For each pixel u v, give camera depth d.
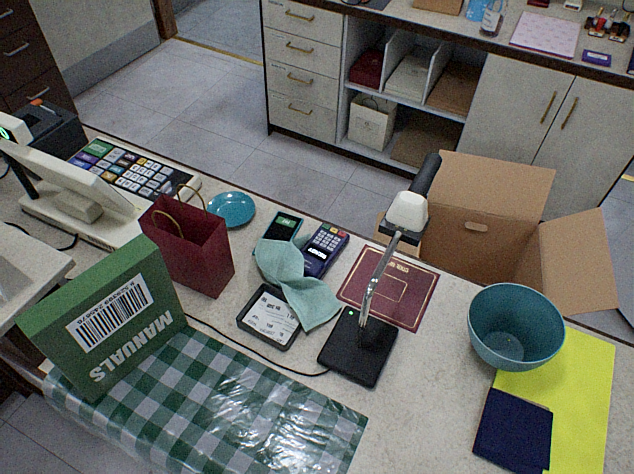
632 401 0.956
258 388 0.957
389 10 2.044
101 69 3.178
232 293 1.100
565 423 0.921
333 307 1.066
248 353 1.006
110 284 0.786
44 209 1.187
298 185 2.625
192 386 0.957
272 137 2.883
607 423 0.922
